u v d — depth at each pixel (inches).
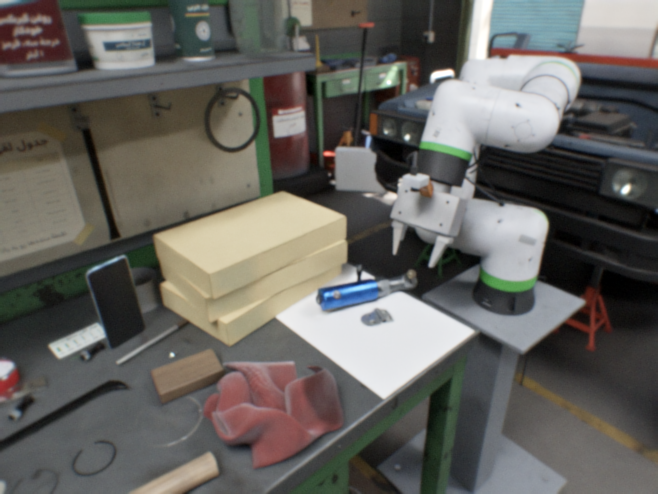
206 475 22.75
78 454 24.64
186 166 39.54
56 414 26.49
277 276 33.70
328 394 25.86
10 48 24.84
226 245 32.86
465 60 170.33
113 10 33.19
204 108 38.80
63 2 30.99
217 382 29.04
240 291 31.99
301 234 34.20
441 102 34.39
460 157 34.58
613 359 80.51
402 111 92.60
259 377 26.93
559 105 34.16
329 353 31.20
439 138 34.30
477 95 33.35
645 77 98.19
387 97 188.95
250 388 26.50
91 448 25.01
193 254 31.78
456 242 44.96
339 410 26.12
